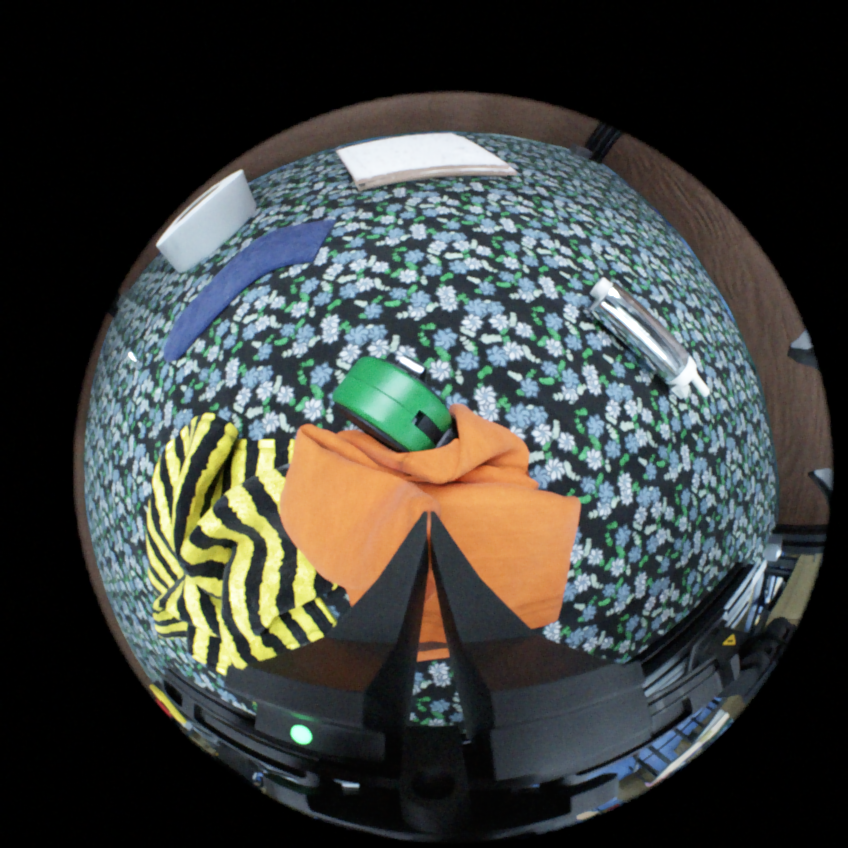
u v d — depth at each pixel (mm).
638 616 204
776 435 244
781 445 234
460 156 193
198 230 116
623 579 204
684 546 214
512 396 202
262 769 99
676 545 213
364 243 197
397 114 140
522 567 169
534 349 206
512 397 201
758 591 1133
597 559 202
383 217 201
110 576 125
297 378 186
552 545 175
